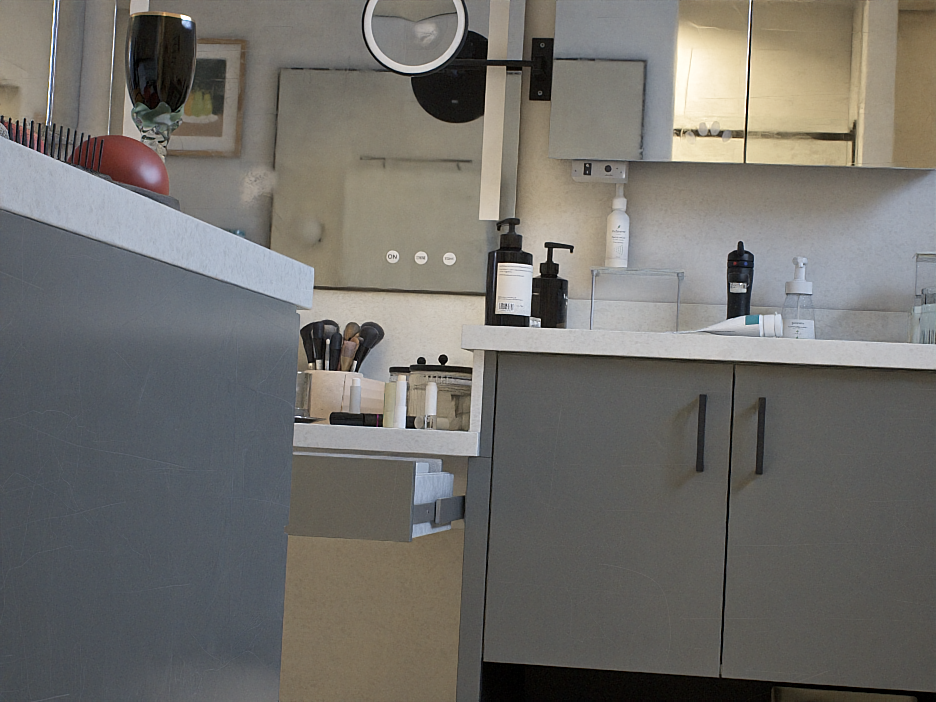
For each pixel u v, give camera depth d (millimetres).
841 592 2712
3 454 805
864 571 2709
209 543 1112
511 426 2794
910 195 3273
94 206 900
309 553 3394
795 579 2722
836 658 2708
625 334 2757
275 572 1267
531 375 2794
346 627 3377
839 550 2715
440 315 3370
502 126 3353
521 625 2776
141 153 1142
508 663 3079
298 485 2411
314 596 3389
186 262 1045
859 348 2707
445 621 3352
